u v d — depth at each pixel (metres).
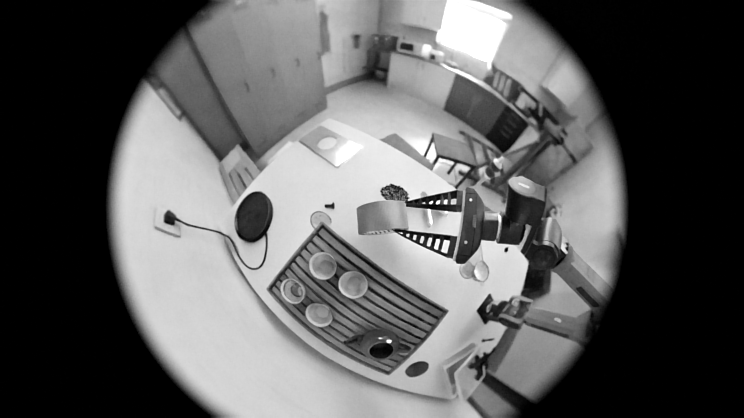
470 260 0.388
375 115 1.766
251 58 0.507
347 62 1.756
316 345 0.278
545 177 1.096
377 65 2.123
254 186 0.473
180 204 0.206
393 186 0.468
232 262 0.353
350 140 0.548
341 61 1.659
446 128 1.763
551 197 1.005
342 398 0.124
